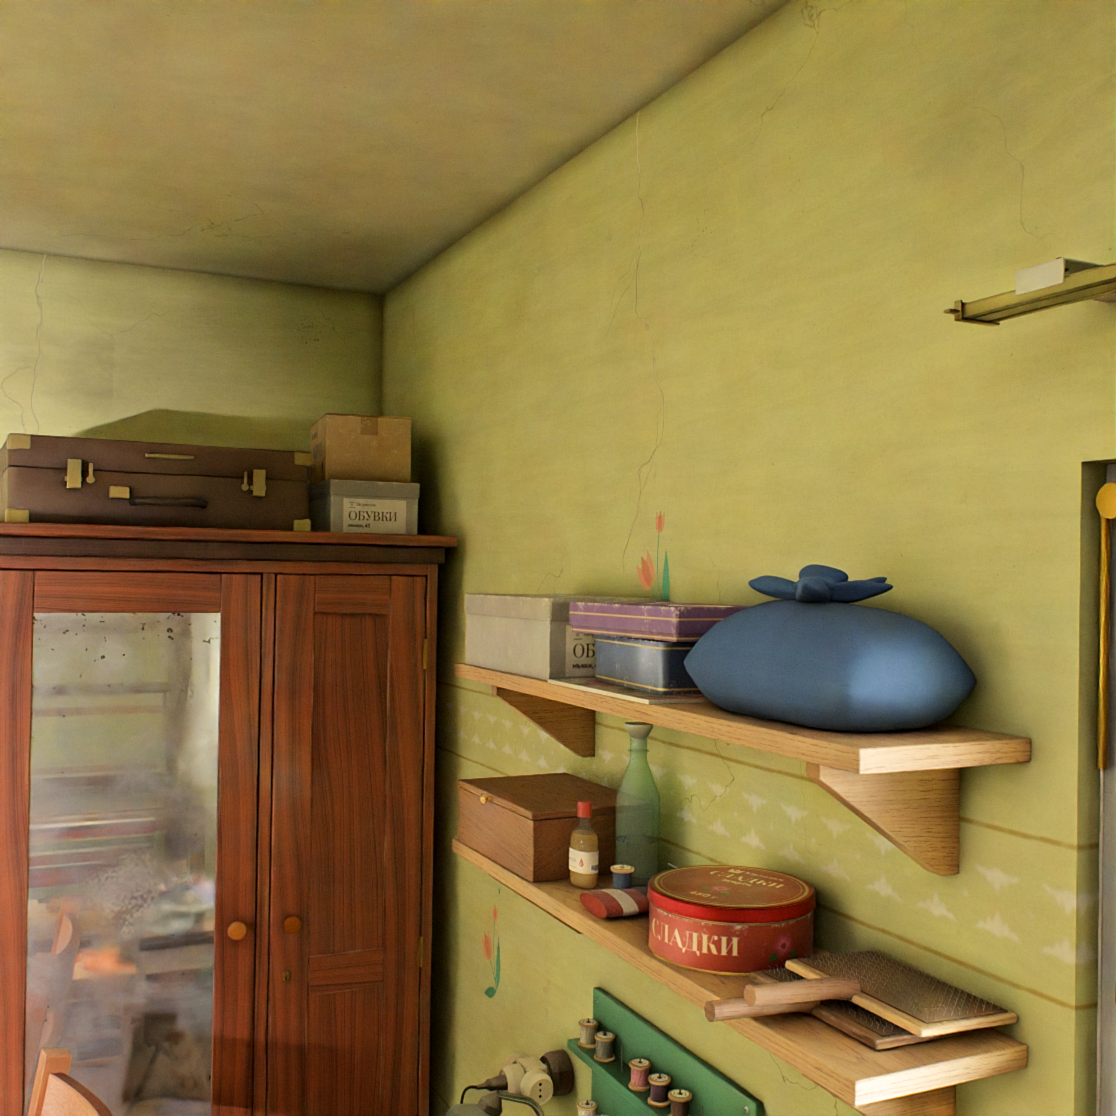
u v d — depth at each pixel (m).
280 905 2.248
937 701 1.082
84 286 2.682
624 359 1.805
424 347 2.679
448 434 2.521
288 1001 2.254
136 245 2.563
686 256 1.645
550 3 1.450
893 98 1.263
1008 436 1.109
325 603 2.287
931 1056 1.042
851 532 1.312
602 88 1.700
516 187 2.140
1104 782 1.040
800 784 1.388
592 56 1.596
